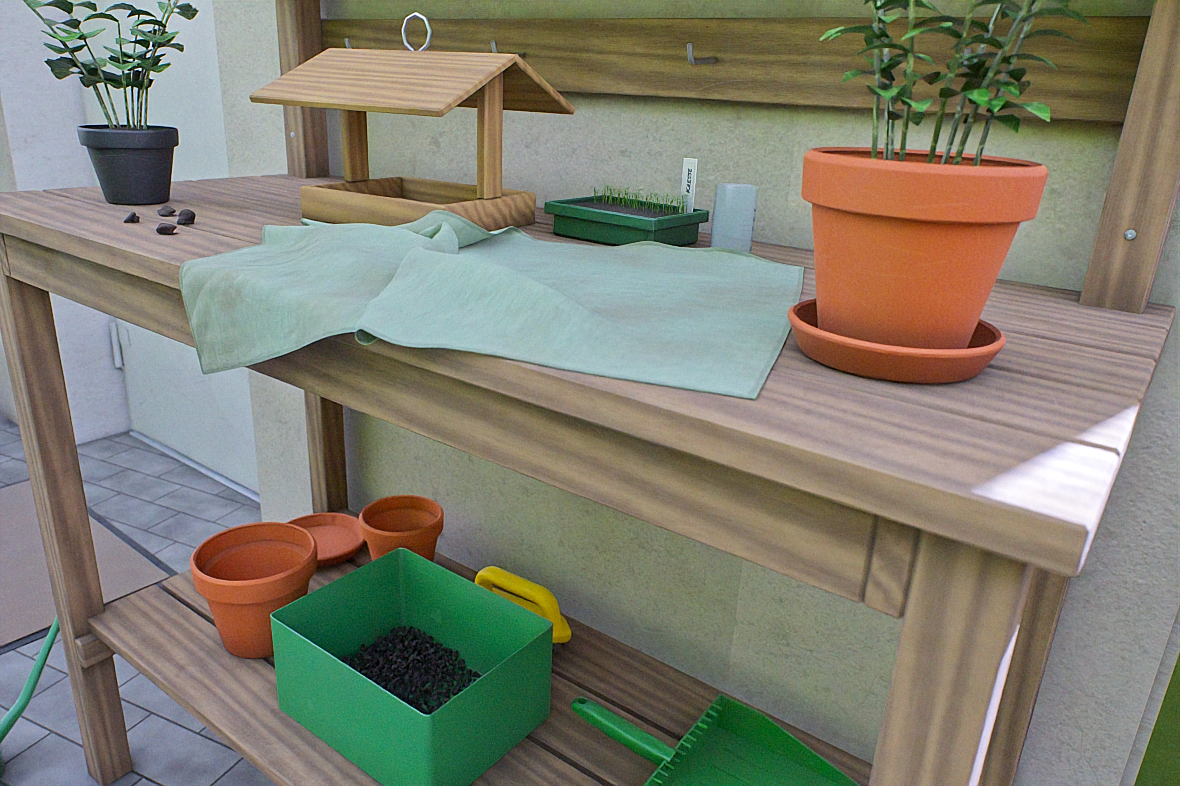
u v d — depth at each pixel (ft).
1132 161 2.131
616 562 3.827
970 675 1.296
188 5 3.057
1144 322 2.122
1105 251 2.214
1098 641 2.673
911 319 1.562
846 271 1.590
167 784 4.087
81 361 7.477
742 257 2.591
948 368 1.556
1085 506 1.139
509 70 2.789
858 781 3.085
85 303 2.829
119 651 3.636
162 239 2.567
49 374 3.406
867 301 1.581
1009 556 1.154
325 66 2.922
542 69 3.313
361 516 4.044
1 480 6.920
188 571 4.169
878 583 1.350
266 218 2.999
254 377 5.271
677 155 3.132
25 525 6.238
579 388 1.536
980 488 1.177
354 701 2.941
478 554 4.397
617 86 3.132
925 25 2.468
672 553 3.619
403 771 2.863
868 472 1.243
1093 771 2.784
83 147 7.076
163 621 3.788
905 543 1.306
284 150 4.523
